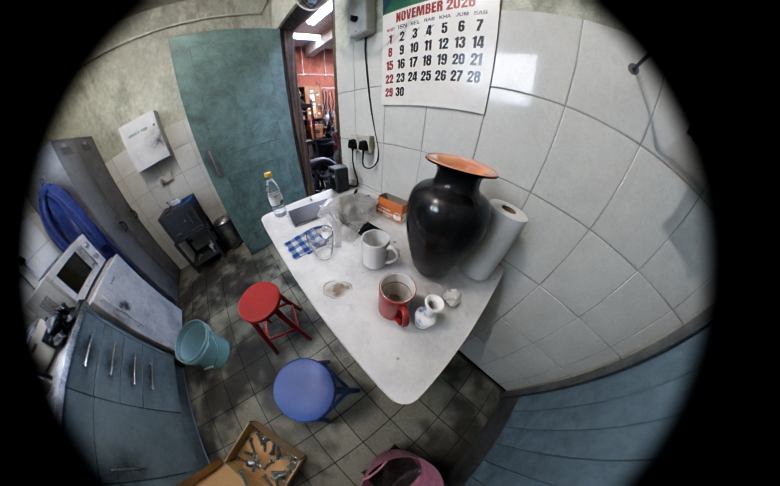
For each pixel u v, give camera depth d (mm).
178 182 1023
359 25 286
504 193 403
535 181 314
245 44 468
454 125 401
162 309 785
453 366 901
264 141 1087
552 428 256
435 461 523
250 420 638
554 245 338
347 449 595
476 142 385
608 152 123
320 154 3149
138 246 775
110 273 376
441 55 269
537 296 439
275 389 485
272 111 972
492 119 310
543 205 324
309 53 2357
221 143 844
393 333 370
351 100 614
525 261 438
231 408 661
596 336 265
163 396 414
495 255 384
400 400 269
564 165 230
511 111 260
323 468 509
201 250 1514
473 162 300
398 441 624
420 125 482
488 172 259
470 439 579
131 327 431
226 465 358
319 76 3099
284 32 559
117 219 538
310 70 2846
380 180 792
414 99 427
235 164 1021
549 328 426
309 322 1127
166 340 685
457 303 391
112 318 319
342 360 954
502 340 646
